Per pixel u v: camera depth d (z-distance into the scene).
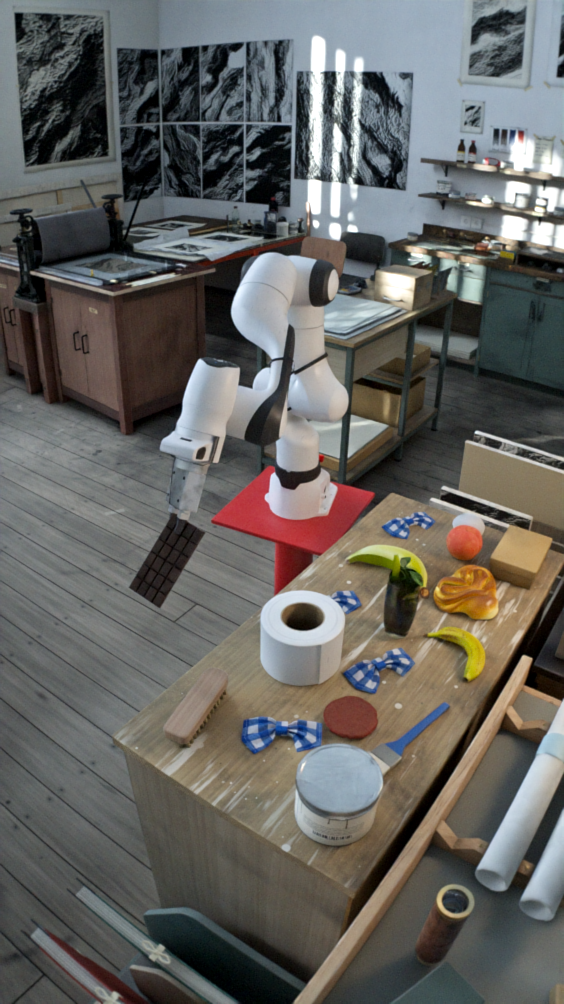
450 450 3.981
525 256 4.570
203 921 1.211
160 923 1.380
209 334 5.741
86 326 3.965
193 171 6.398
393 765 1.076
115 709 2.309
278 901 1.082
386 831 0.980
